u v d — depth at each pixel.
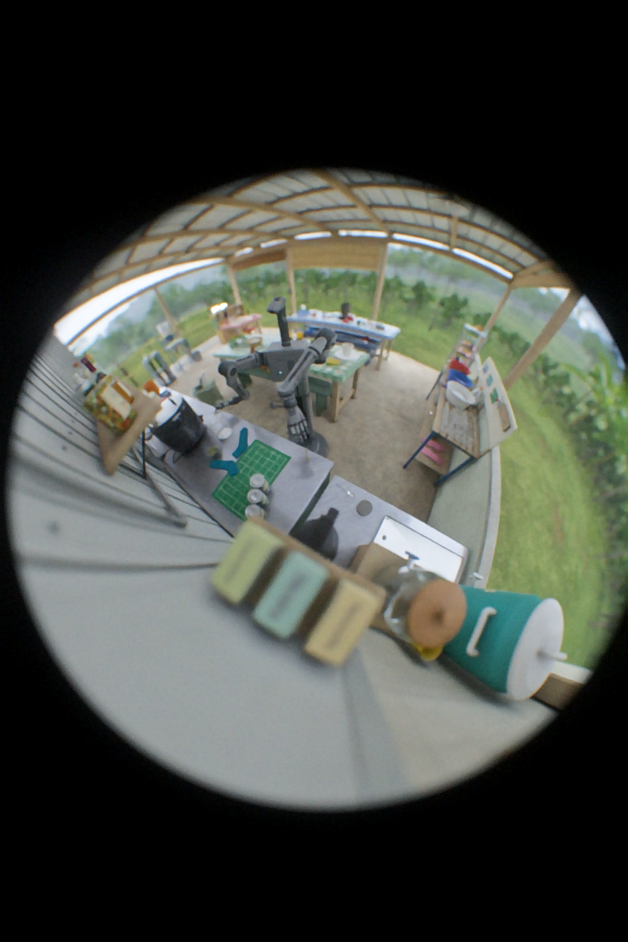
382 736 0.072
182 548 0.297
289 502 0.832
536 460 2.142
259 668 0.139
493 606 0.275
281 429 2.130
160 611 0.120
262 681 0.120
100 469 0.207
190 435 0.875
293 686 0.133
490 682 0.144
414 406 2.373
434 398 2.182
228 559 0.240
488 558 0.708
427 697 0.158
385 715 0.111
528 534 1.573
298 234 1.189
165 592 0.154
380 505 0.935
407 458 1.988
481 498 0.959
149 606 0.112
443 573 0.781
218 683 0.087
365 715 0.107
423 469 1.936
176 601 0.156
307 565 0.242
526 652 0.117
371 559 0.598
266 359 0.827
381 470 1.917
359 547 0.837
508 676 0.113
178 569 0.230
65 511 0.070
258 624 0.239
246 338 1.864
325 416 2.219
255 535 0.257
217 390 2.238
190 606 0.169
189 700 0.051
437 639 0.246
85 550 0.075
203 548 0.382
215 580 0.226
